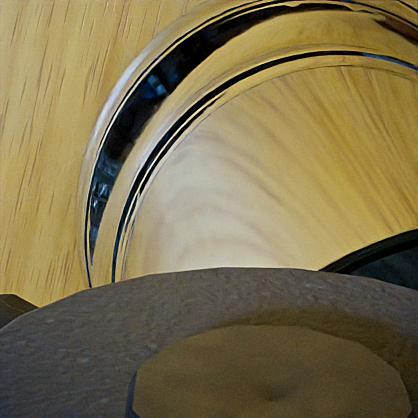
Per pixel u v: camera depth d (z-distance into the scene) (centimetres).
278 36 19.5
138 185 18.4
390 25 20.1
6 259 22.4
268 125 15.5
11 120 21.5
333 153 13.6
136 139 20.0
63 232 22.4
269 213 12.9
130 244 17.7
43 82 21.3
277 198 13.1
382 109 15.0
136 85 20.3
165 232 15.5
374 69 17.5
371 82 16.5
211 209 14.3
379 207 11.7
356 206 11.9
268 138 15.1
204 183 15.3
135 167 19.8
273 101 16.4
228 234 13.2
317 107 15.5
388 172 12.6
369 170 12.8
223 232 13.4
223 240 13.2
